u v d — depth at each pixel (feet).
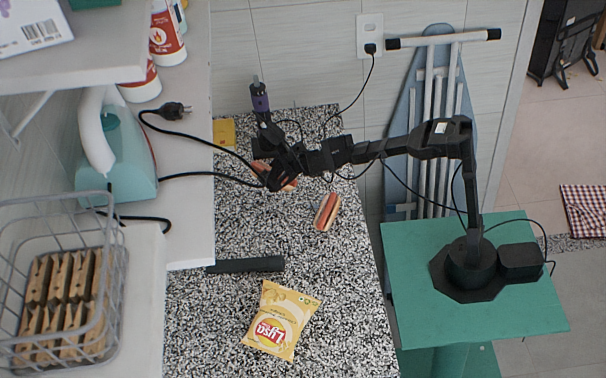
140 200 2.912
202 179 2.999
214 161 5.156
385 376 3.903
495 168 6.716
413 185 6.414
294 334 3.927
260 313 3.902
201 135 3.203
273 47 5.061
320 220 4.565
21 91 1.870
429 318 4.566
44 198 1.992
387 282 7.603
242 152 5.225
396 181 6.331
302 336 4.087
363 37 5.095
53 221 2.614
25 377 1.883
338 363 3.960
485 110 6.027
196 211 2.866
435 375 6.188
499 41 5.386
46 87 1.873
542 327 4.513
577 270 8.238
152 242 2.219
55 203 2.663
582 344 7.527
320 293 4.305
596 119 10.204
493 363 7.322
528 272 4.716
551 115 10.274
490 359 7.356
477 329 4.505
